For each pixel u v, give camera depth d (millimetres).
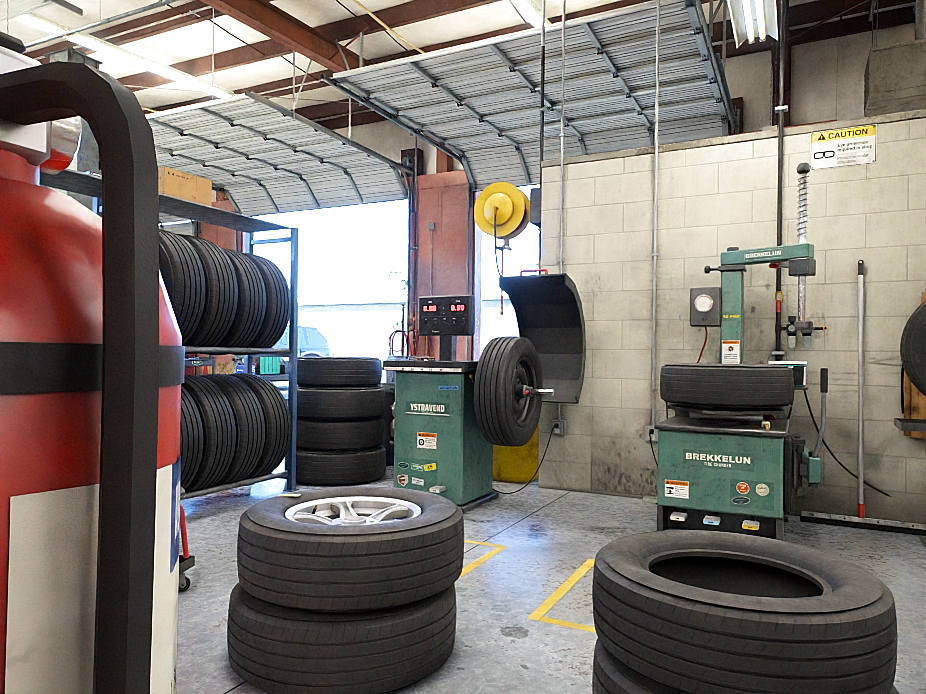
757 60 8825
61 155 247
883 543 3555
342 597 1842
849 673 1381
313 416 4891
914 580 2970
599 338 4708
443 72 7224
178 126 9077
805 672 1366
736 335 4063
